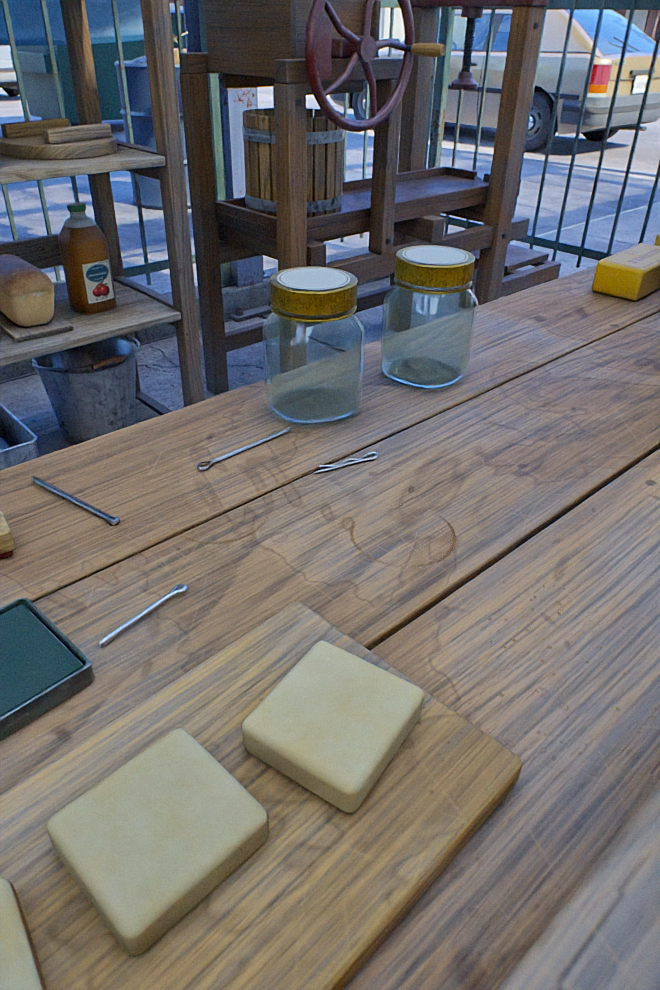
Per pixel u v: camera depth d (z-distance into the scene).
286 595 0.371
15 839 0.242
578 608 0.367
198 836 0.226
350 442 0.510
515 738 0.299
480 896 0.245
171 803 0.236
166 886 0.213
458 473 0.476
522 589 0.379
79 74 1.731
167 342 2.923
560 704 0.315
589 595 0.376
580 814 0.271
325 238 2.567
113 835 0.226
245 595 0.371
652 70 2.718
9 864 0.235
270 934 0.218
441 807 0.255
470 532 0.420
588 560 0.401
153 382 2.597
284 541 0.410
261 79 2.060
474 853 0.257
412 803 0.256
